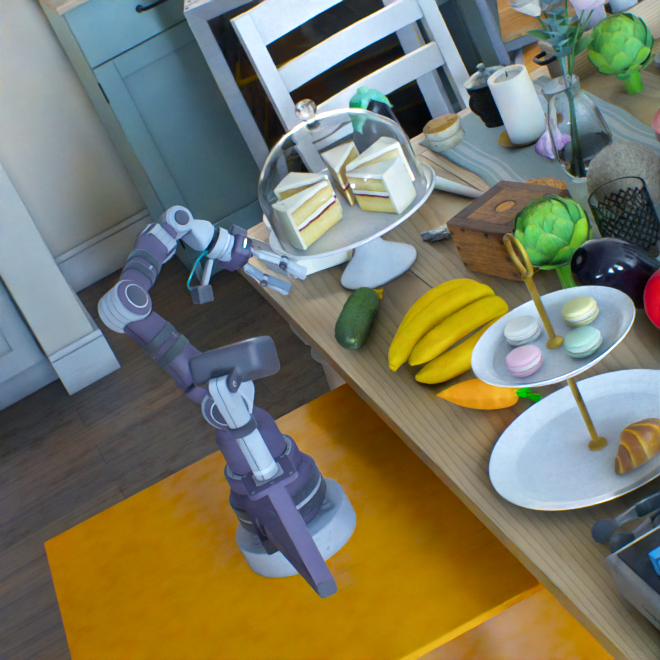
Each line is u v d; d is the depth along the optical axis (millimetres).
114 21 4662
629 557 1814
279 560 2463
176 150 4839
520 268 2015
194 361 2081
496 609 2227
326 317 2728
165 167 4835
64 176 5240
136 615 2553
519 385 1986
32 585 3962
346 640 2295
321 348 2651
